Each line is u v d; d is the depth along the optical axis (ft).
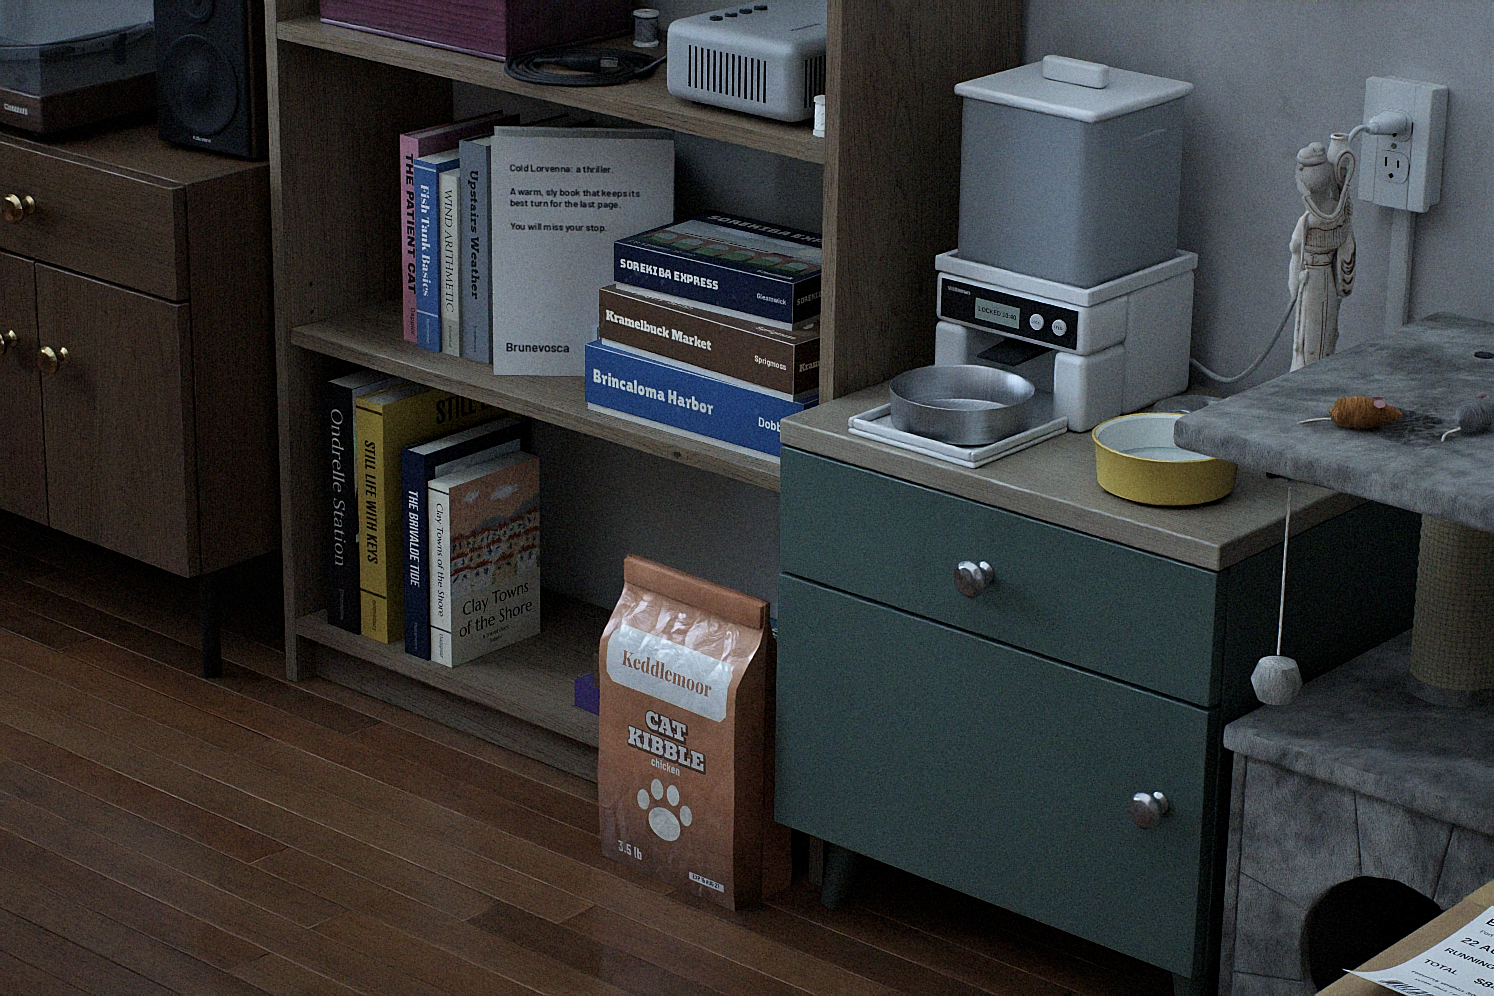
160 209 12.844
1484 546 10.443
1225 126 11.418
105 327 13.225
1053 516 10.670
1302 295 10.713
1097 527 10.571
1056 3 11.731
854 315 11.471
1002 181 11.178
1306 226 10.622
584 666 13.166
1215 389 11.700
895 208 11.502
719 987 11.395
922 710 11.211
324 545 13.585
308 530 13.502
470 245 12.724
